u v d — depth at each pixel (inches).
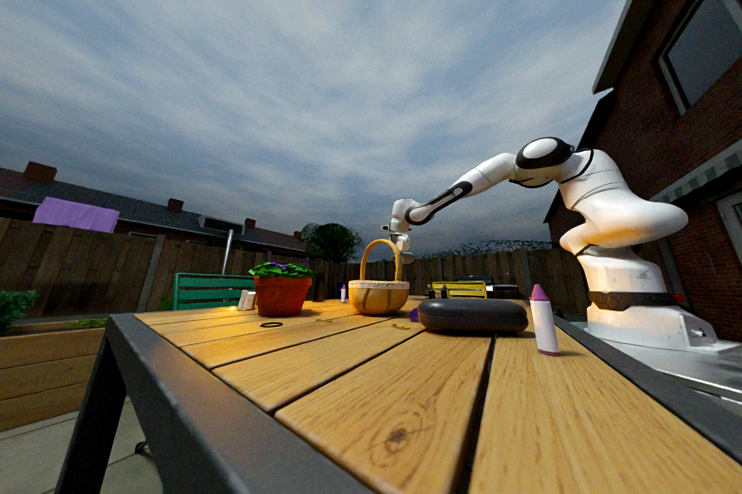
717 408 4.45
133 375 7.04
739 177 75.62
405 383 5.43
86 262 105.02
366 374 5.95
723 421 4.01
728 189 79.66
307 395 4.79
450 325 10.59
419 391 5.02
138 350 7.77
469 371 6.26
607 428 3.77
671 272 110.24
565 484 2.68
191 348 8.07
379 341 9.54
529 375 6.00
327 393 4.87
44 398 34.60
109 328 14.29
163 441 4.23
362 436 3.50
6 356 32.47
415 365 6.67
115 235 113.88
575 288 131.73
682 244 104.41
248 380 5.50
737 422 3.99
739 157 67.36
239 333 10.67
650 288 15.92
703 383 9.44
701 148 87.89
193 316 15.87
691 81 91.43
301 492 2.53
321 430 3.63
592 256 19.44
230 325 12.68
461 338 10.25
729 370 10.80
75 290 101.41
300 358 7.20
